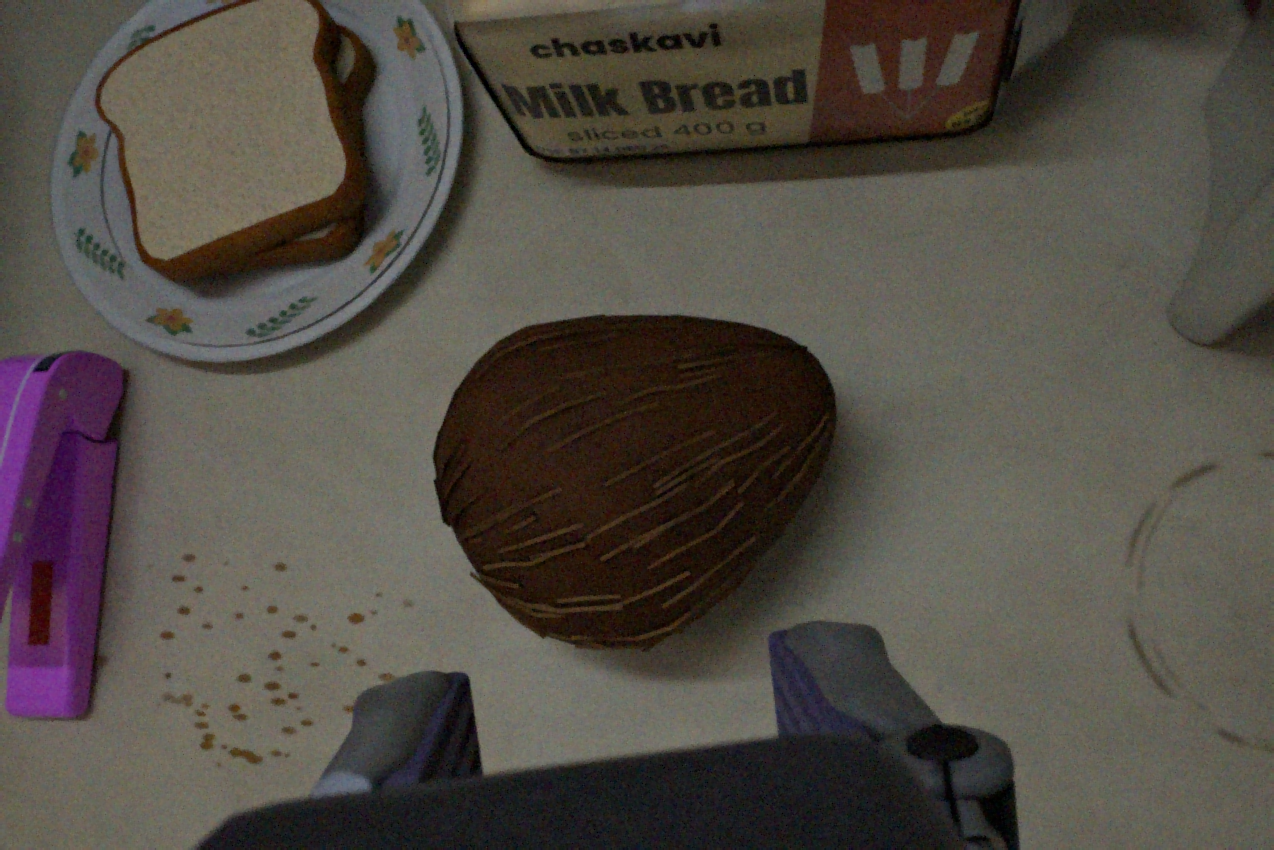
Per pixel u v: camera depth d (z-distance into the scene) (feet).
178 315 1.337
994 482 1.145
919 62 1.054
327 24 1.320
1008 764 0.304
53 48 1.512
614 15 1.008
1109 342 1.155
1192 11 1.218
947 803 0.289
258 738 1.233
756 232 1.257
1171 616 1.084
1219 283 1.006
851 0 0.973
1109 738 1.070
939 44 1.025
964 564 1.132
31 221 1.453
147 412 1.355
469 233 1.326
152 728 1.260
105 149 1.423
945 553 1.138
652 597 0.954
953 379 1.177
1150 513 1.109
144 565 1.308
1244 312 1.028
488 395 0.950
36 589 1.267
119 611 1.301
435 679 0.420
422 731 0.380
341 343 1.325
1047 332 1.169
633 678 1.170
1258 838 1.027
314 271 1.340
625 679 1.171
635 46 1.038
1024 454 1.145
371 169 1.357
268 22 1.330
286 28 1.323
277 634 1.257
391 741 0.368
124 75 1.348
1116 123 1.206
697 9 0.994
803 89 1.100
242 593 1.277
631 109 1.150
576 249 1.295
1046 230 1.194
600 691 1.173
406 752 0.361
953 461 1.157
